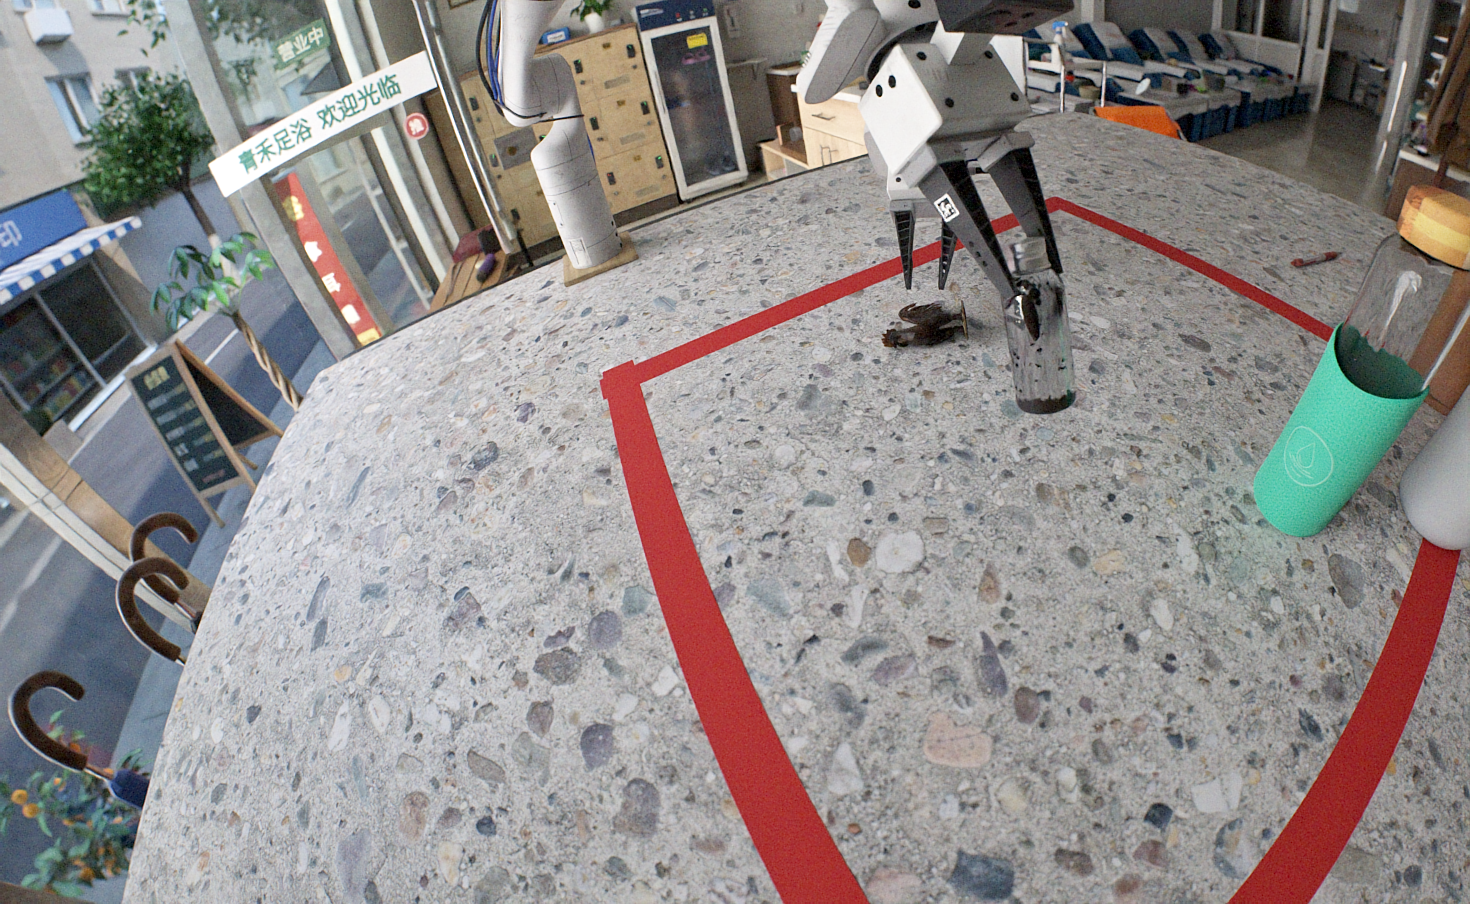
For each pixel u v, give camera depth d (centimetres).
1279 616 21.7
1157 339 44.8
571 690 24.7
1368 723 14.4
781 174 297.8
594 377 51.4
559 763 20.7
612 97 289.0
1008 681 23.4
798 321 55.1
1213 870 12.3
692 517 35.6
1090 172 83.6
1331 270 50.1
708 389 47.6
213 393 129.6
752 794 19.8
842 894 15.3
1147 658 22.5
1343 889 8.7
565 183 65.3
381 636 26.4
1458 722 11.5
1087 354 44.6
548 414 47.1
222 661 21.1
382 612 28.2
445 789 18.2
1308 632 20.1
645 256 75.5
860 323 53.3
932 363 46.6
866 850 17.1
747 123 379.8
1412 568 19.9
